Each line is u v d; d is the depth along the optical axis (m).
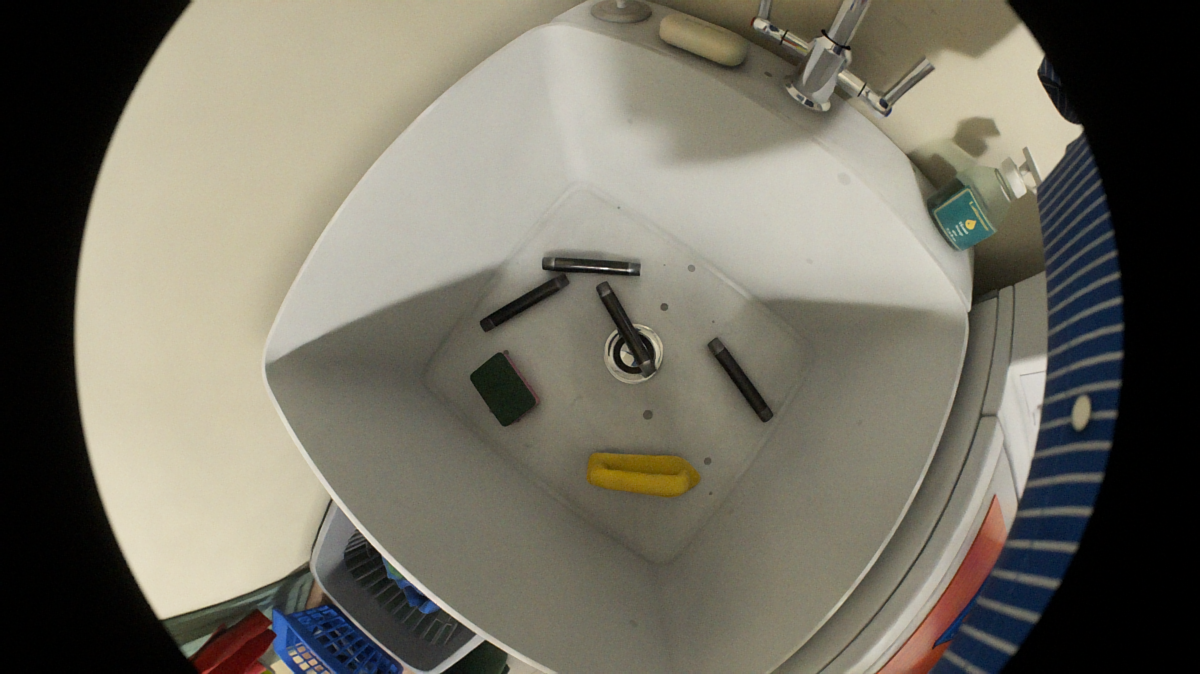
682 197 0.425
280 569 0.370
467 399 0.509
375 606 0.529
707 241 0.474
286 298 0.220
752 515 0.372
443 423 0.448
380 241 0.295
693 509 0.467
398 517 0.228
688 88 0.260
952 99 0.110
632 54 0.257
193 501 0.127
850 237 0.273
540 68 0.308
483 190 0.385
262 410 0.270
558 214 0.550
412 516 0.243
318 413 0.251
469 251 0.441
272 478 0.319
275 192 0.178
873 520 0.194
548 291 0.510
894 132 0.212
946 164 0.177
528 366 0.513
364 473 0.242
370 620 0.472
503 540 0.303
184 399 0.129
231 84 0.062
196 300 0.130
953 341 0.203
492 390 0.478
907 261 0.230
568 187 0.551
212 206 0.113
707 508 0.466
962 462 0.146
